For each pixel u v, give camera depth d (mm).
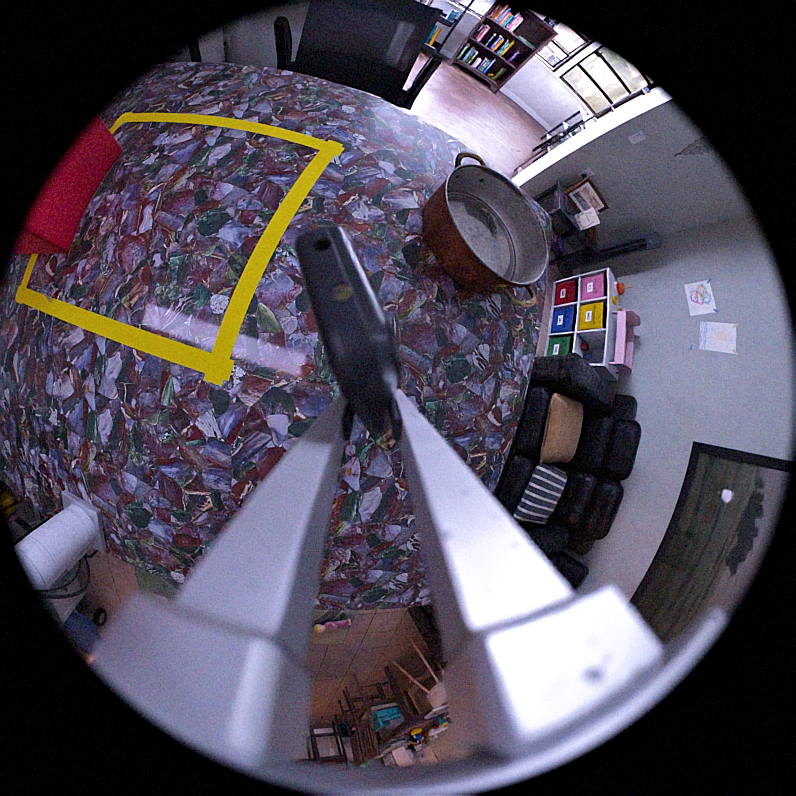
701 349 792
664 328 1071
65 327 189
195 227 276
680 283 922
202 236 284
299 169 322
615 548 1048
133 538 266
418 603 512
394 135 372
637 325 1241
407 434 58
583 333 1495
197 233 279
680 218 753
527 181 1337
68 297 183
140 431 277
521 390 546
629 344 1297
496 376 512
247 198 300
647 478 1025
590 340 1538
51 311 165
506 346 516
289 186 323
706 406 734
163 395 292
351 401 62
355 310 51
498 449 536
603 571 1045
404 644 1664
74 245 166
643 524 939
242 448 348
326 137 325
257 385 350
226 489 341
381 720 1008
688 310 879
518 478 1204
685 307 901
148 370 277
